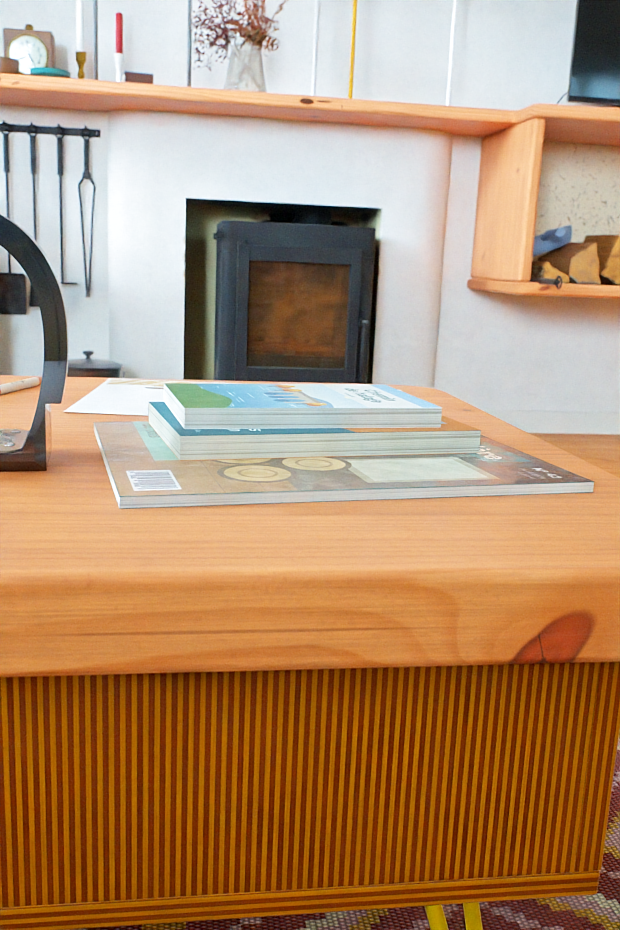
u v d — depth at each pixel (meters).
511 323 3.080
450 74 2.627
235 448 0.542
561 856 0.467
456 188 2.951
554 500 0.505
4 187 2.752
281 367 2.648
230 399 0.588
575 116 2.500
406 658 0.384
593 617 0.393
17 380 0.878
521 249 2.580
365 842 0.448
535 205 2.551
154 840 0.431
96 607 0.359
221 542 0.404
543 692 0.443
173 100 2.485
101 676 0.408
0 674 0.361
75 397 0.790
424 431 0.578
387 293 2.895
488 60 2.876
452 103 2.890
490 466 0.555
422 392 0.918
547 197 3.000
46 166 2.756
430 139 2.812
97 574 0.360
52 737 0.411
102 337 2.894
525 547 0.416
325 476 0.510
